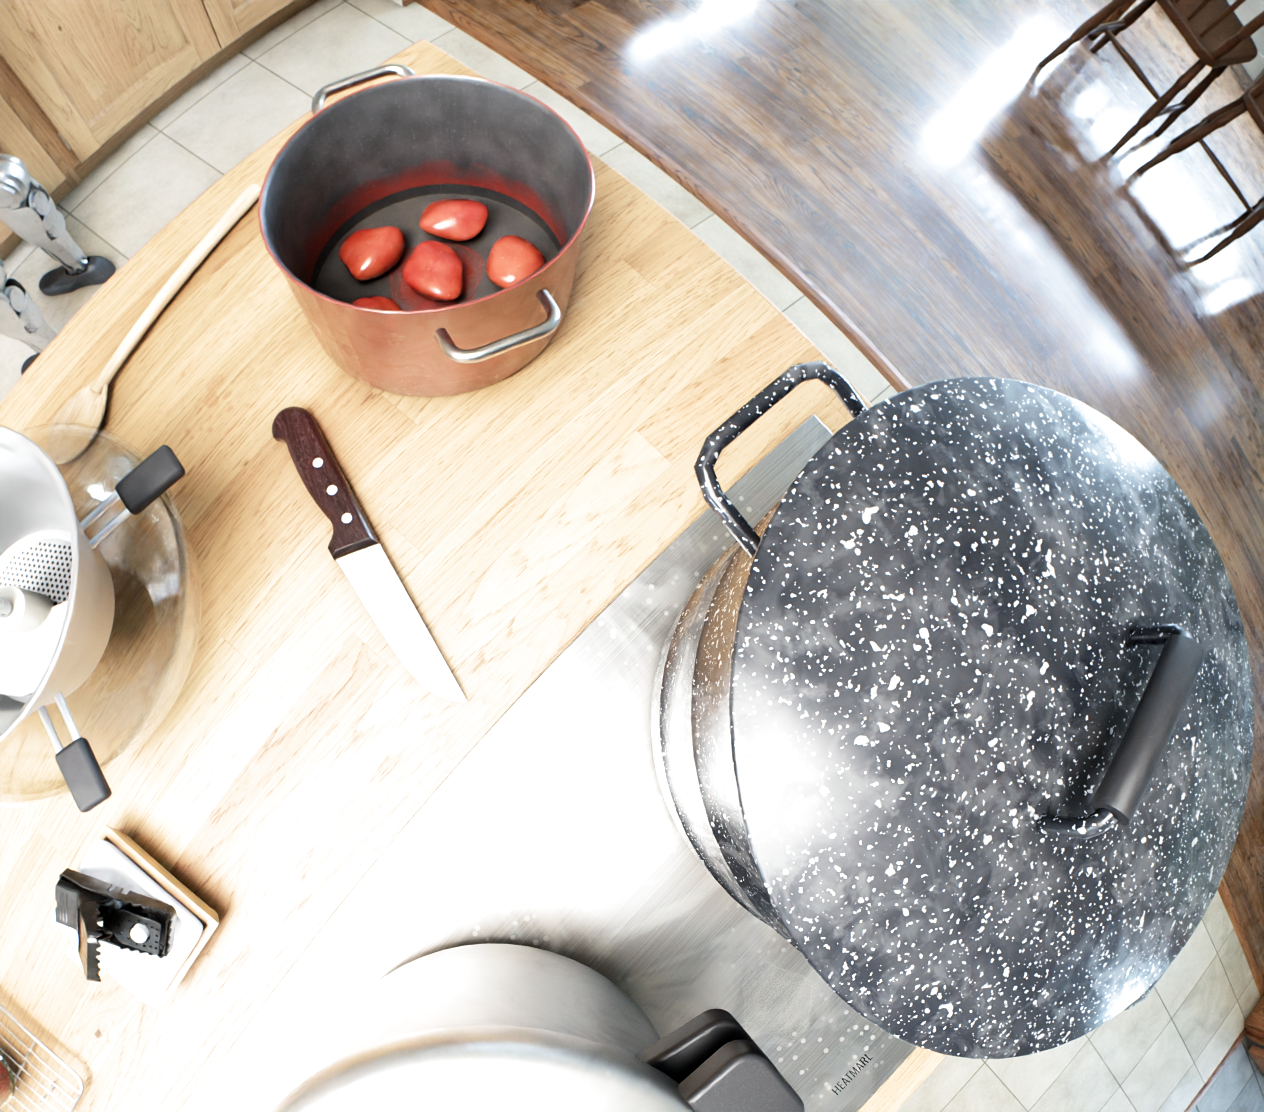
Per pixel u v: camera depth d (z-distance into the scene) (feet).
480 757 1.675
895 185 3.971
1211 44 2.605
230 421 1.352
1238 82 3.981
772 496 1.658
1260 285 4.744
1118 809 0.824
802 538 0.863
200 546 1.417
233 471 1.389
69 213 2.812
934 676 0.894
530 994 1.383
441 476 1.505
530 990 1.406
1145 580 0.927
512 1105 1.033
